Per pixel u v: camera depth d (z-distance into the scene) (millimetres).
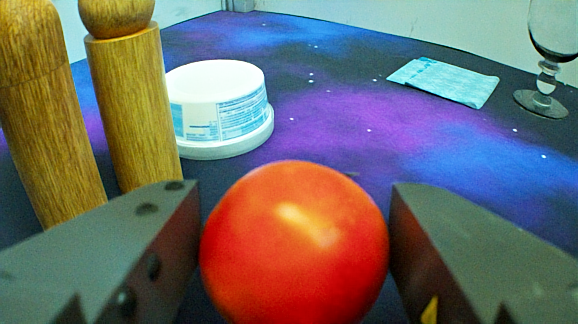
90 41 207
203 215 259
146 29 217
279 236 94
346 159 310
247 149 319
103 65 210
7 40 147
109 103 225
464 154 314
